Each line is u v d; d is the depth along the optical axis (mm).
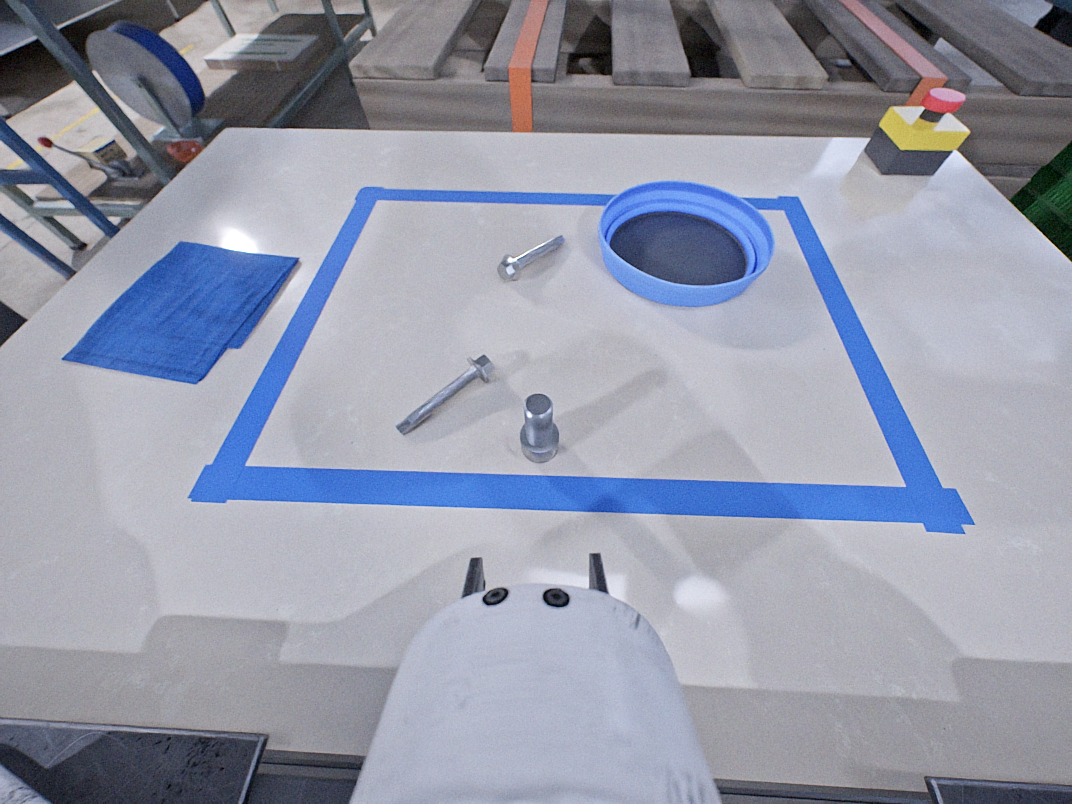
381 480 289
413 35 689
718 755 207
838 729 212
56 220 1586
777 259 422
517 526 271
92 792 167
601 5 877
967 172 513
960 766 204
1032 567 255
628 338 363
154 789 167
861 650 231
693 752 76
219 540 267
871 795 189
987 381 334
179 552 263
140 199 1500
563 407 323
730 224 438
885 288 396
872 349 353
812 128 642
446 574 255
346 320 377
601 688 78
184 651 233
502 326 372
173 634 238
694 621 240
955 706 217
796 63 610
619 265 376
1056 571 254
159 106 1643
